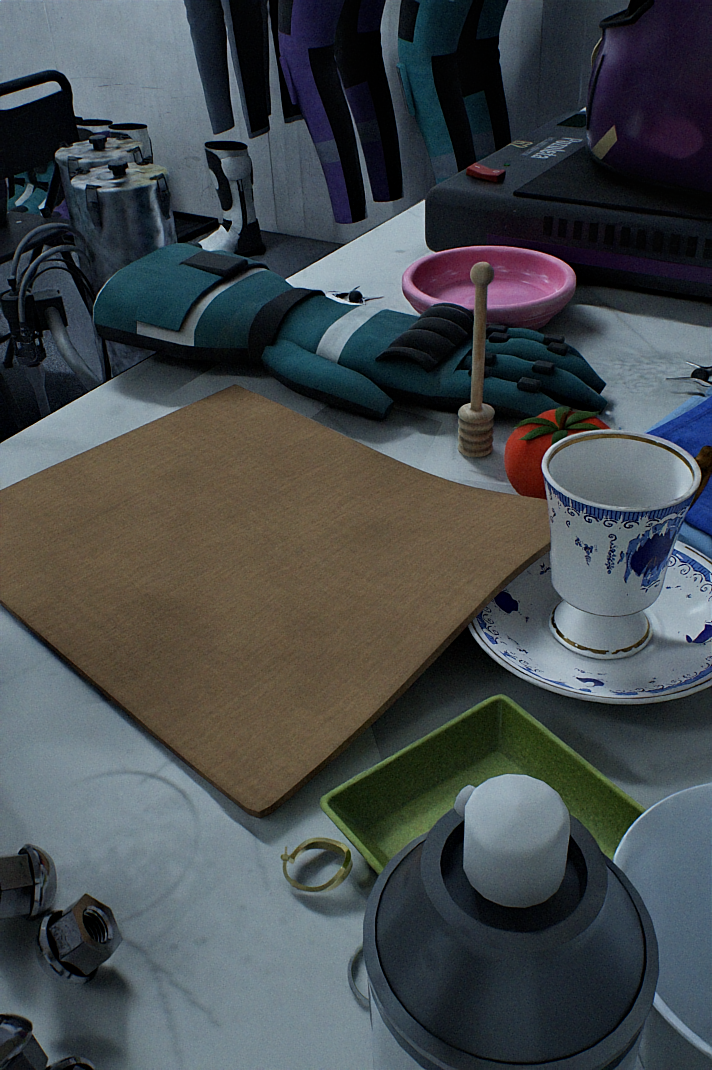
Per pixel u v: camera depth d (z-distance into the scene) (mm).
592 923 166
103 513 521
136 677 417
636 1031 171
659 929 272
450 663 422
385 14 2917
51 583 474
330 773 375
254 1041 293
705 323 694
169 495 532
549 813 165
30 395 2572
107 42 3528
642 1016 173
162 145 3632
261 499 526
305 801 365
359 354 607
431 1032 171
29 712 410
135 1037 295
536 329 691
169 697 406
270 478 543
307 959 313
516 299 721
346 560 471
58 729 401
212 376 661
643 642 413
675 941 278
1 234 2227
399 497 517
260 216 3557
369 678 397
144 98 3567
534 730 363
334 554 478
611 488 413
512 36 2753
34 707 412
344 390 586
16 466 575
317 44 2519
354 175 2698
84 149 1736
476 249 752
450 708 400
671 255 699
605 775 368
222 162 3141
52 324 1587
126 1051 292
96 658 429
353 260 830
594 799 343
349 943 317
